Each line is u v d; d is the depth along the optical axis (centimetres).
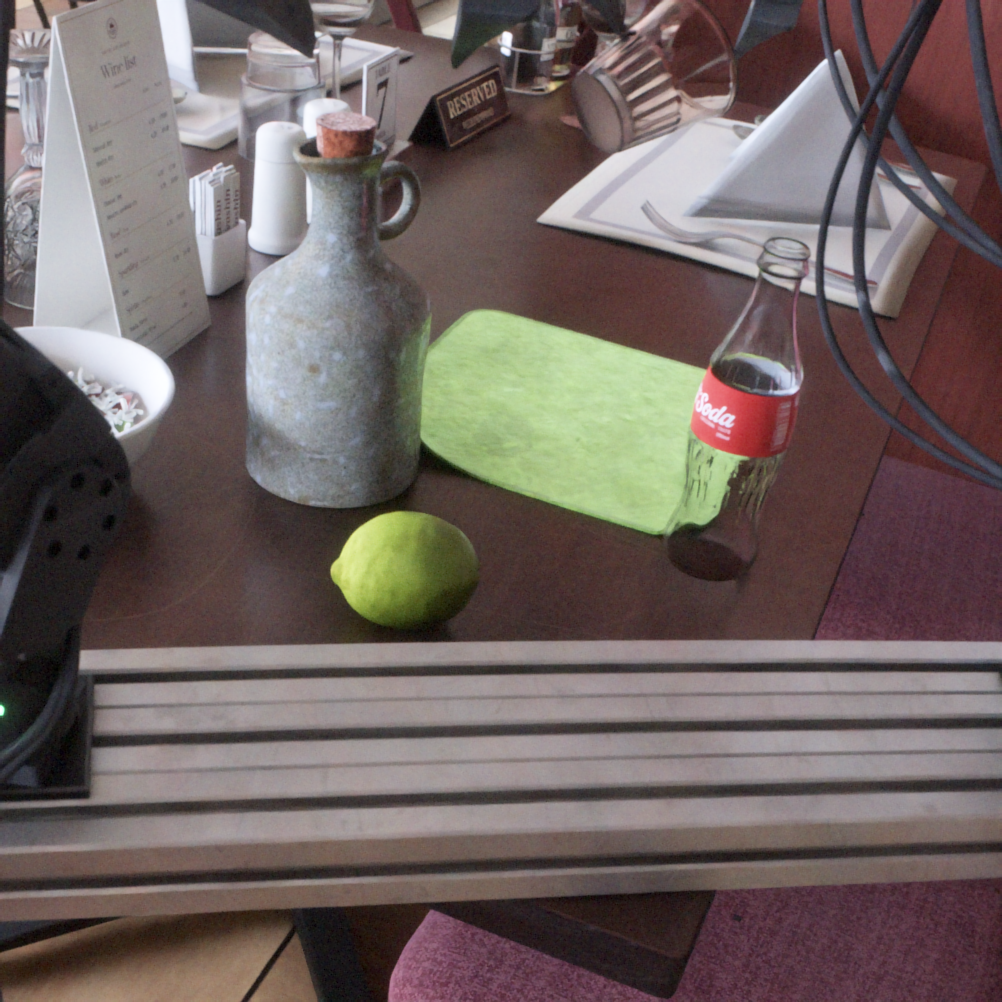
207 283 89.1
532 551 70.7
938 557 126.2
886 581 122.6
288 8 50.4
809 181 106.6
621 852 52.0
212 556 68.1
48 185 73.3
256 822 49.6
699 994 86.7
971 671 60.9
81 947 146.9
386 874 51.6
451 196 107.0
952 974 89.9
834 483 78.8
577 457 77.6
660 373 86.4
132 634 63.3
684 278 98.8
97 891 50.0
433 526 61.4
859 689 58.1
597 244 102.1
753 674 58.1
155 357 70.6
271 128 90.2
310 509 71.9
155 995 143.3
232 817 49.6
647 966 53.0
